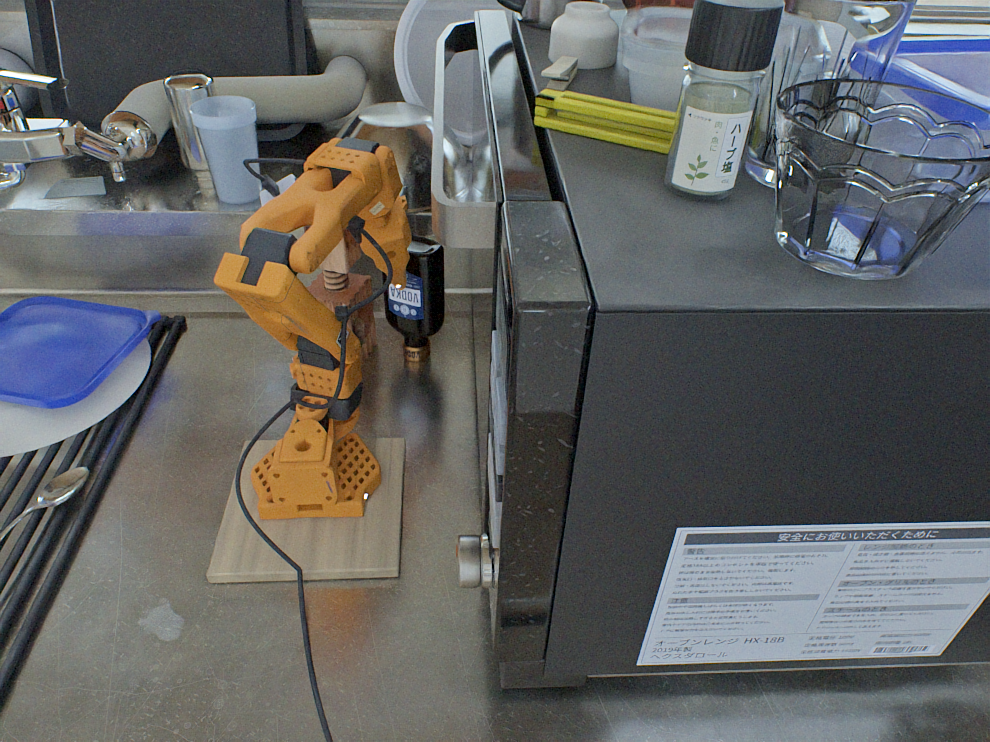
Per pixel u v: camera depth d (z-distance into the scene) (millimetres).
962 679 535
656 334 313
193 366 784
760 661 495
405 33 928
